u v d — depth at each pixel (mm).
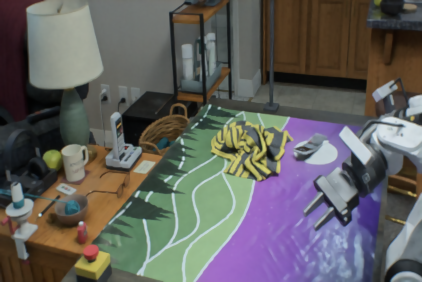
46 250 1704
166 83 3256
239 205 1553
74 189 1922
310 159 1769
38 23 1832
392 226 2715
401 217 2778
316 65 4293
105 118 3534
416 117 1377
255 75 4345
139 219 1515
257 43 4331
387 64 2734
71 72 1881
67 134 2049
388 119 1171
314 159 1767
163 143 2598
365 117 2033
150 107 3035
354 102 4100
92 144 2234
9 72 2538
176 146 1882
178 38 3113
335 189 1163
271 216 1497
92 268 1252
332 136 1906
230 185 1652
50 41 1840
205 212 1531
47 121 2310
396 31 2658
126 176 1925
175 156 1823
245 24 4103
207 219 1500
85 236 1657
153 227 1480
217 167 1754
